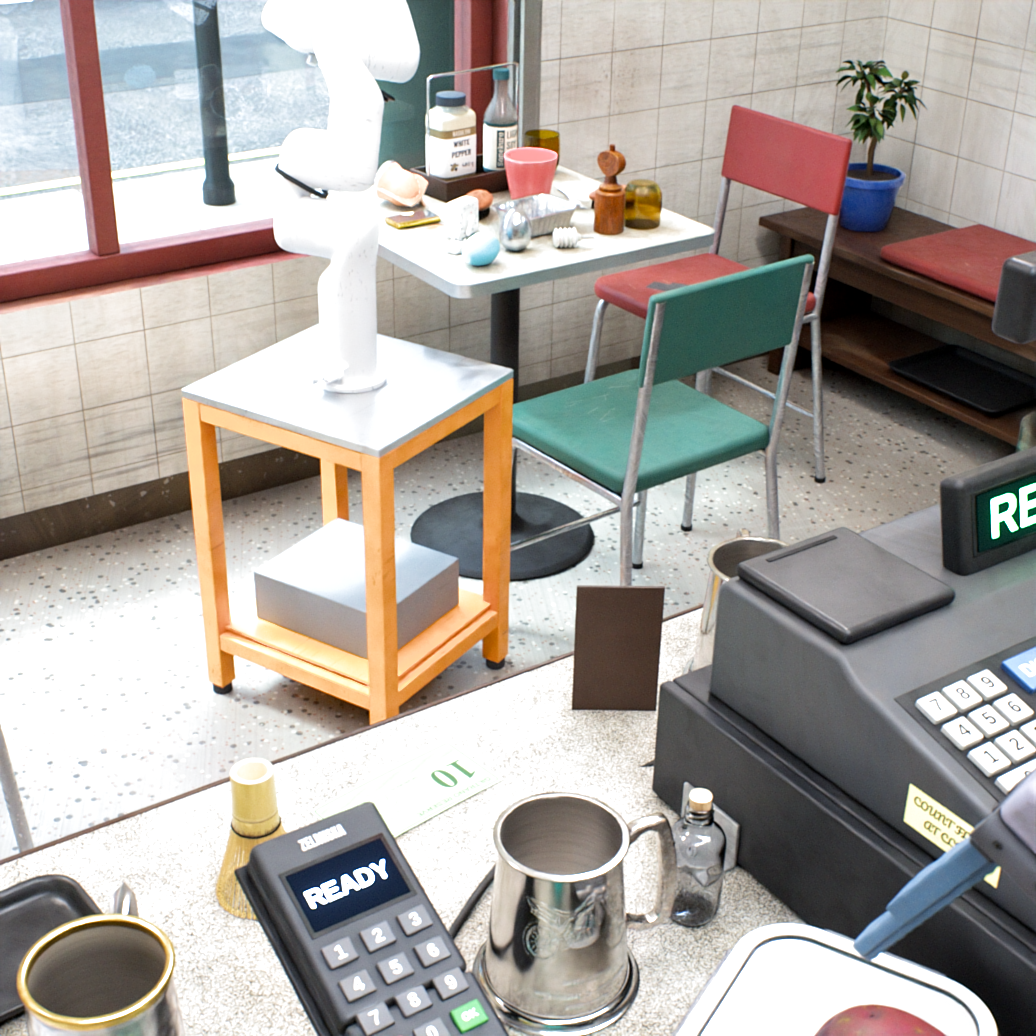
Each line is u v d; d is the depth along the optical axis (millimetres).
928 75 4113
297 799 1195
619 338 4125
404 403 2628
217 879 1115
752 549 1326
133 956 908
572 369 4076
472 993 880
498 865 983
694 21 3837
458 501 3612
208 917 1081
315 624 2831
